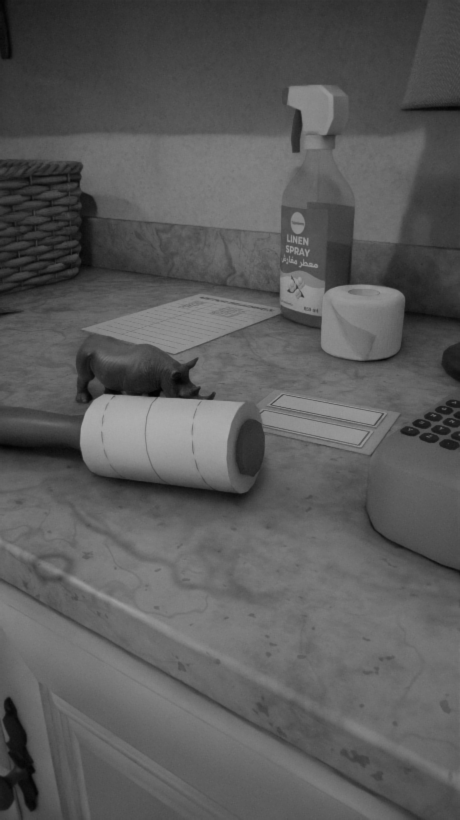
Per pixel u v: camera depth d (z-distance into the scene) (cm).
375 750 23.8
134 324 74.2
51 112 102.9
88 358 50.3
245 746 29.4
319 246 68.1
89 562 33.6
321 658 27.3
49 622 36.6
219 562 33.5
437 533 32.0
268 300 84.4
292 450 45.0
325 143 66.2
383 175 76.0
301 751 28.0
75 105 99.5
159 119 91.5
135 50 89.9
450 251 72.8
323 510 37.9
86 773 40.2
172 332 71.1
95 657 34.6
